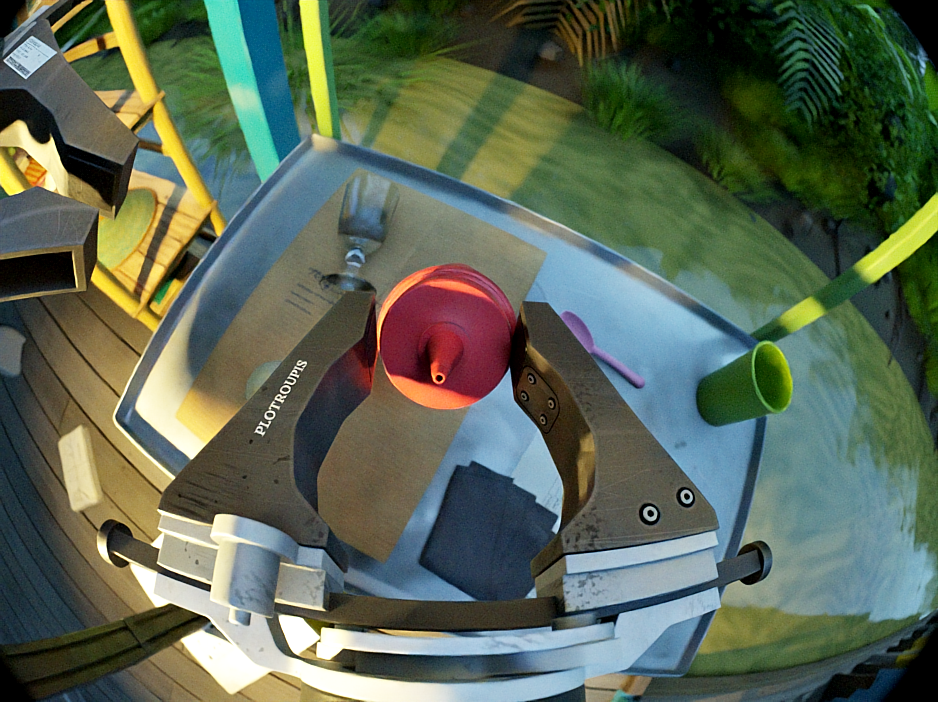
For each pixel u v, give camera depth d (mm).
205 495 68
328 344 103
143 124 489
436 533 360
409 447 399
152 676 706
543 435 117
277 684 834
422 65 2587
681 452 431
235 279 445
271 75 485
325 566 66
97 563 839
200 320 421
